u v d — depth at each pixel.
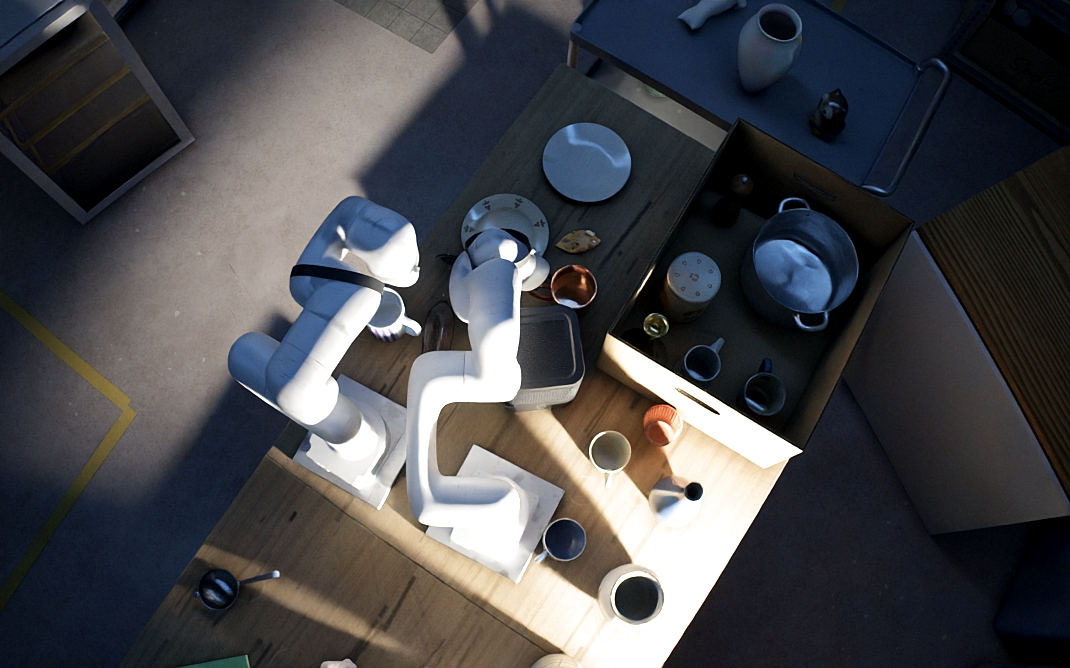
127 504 2.526
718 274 1.604
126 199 2.796
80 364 2.643
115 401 2.610
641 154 1.828
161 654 1.561
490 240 1.477
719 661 2.395
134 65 2.347
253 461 2.561
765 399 1.672
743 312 1.727
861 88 1.931
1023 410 1.810
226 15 2.988
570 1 2.983
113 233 2.764
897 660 2.381
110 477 2.548
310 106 2.878
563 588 1.595
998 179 2.797
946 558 2.459
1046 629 2.079
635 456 1.659
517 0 2.985
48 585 2.457
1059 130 2.755
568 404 1.669
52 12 2.012
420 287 1.753
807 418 1.511
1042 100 2.730
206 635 1.572
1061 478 1.762
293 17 2.979
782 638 2.408
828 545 2.479
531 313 1.519
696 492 1.431
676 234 1.732
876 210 1.568
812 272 1.746
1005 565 2.447
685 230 1.774
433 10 2.977
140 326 2.676
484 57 2.921
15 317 2.688
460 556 1.612
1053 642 2.070
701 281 1.601
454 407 1.688
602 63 2.343
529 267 1.530
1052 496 1.790
